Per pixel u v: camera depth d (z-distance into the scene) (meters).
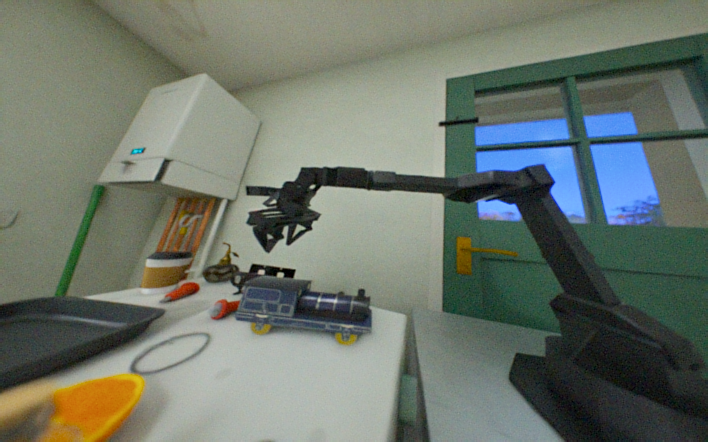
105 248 0.792
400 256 0.550
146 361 0.157
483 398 0.199
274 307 0.216
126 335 0.175
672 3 0.542
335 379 0.153
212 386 0.137
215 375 0.148
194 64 0.962
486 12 0.657
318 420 0.118
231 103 0.767
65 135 0.679
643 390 0.159
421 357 0.262
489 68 0.654
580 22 0.607
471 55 0.692
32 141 0.621
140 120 0.695
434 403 0.188
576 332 0.221
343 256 0.601
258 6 0.691
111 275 0.814
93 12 0.718
